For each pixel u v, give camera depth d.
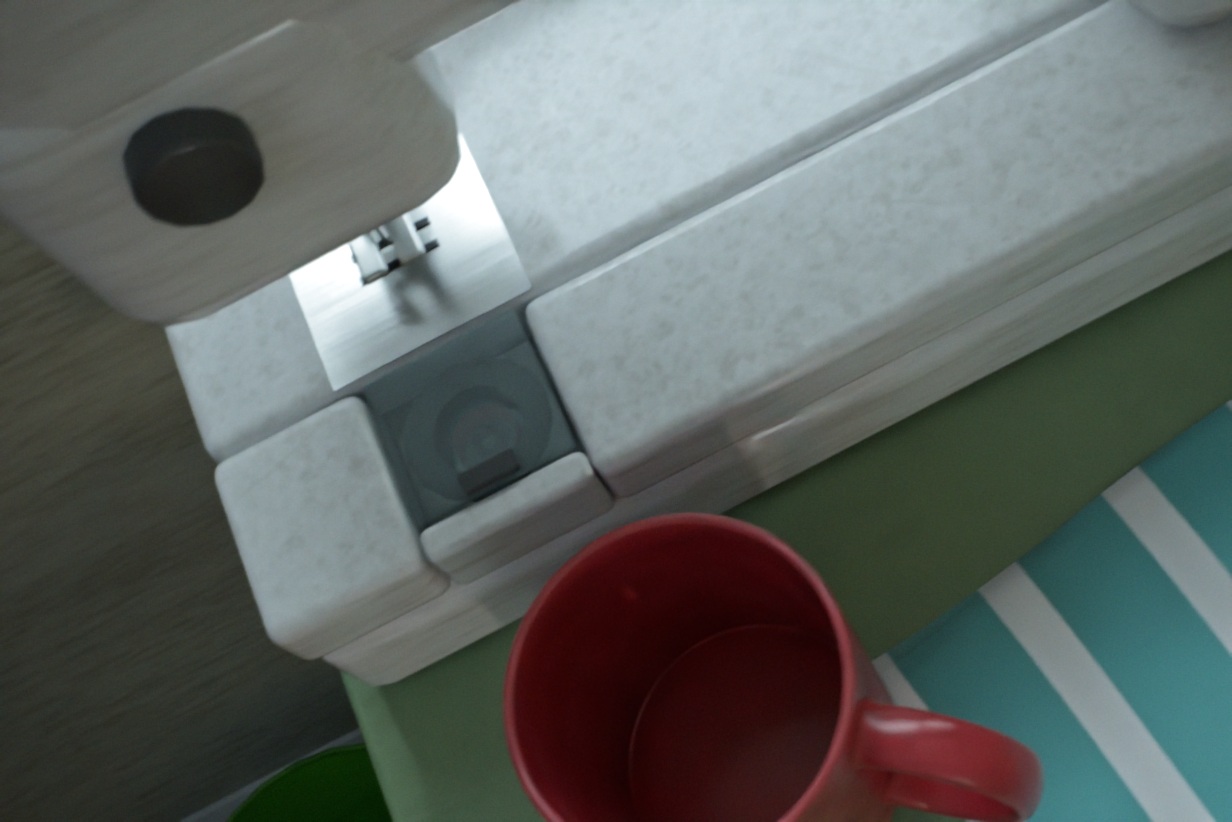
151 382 0.682
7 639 0.810
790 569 0.357
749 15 0.431
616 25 0.438
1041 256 0.394
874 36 0.420
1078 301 0.428
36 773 0.956
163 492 0.758
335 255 0.427
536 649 0.359
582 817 0.362
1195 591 0.424
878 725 0.341
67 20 0.249
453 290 0.416
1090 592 0.429
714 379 0.392
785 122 0.416
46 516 0.732
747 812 0.422
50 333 0.627
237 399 0.416
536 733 0.359
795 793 0.421
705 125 0.420
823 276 0.397
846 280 0.395
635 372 0.397
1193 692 0.414
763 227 0.405
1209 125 0.392
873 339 0.393
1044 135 0.400
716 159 0.416
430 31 0.288
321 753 0.959
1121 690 0.418
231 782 1.105
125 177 0.280
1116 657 0.421
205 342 0.425
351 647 0.416
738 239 0.406
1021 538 0.440
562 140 0.427
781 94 0.419
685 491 0.420
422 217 0.426
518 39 0.443
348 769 0.990
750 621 0.437
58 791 0.992
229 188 0.282
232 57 0.270
